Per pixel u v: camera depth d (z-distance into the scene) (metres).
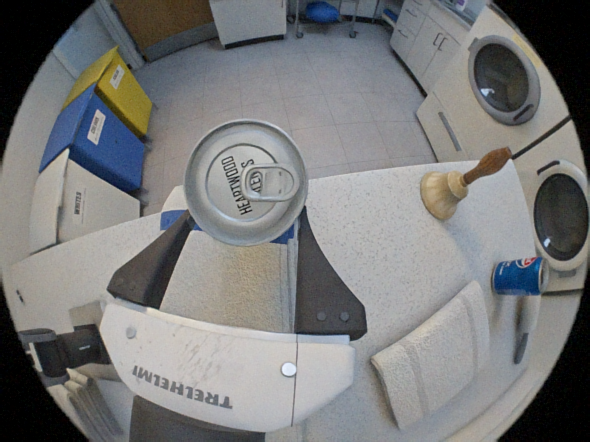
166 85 1.454
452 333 0.212
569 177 0.246
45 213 0.425
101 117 0.713
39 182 0.457
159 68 1.528
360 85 1.418
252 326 0.244
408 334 0.237
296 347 0.069
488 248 0.271
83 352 0.172
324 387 0.059
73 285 0.254
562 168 0.277
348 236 0.277
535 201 0.492
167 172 1.267
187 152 1.294
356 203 0.285
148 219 0.281
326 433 0.214
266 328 0.242
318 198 0.287
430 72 1.150
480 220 0.281
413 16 0.934
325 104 1.367
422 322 0.251
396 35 1.285
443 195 0.254
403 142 1.312
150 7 0.859
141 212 1.212
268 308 0.247
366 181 0.292
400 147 1.303
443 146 1.159
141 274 0.087
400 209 0.284
